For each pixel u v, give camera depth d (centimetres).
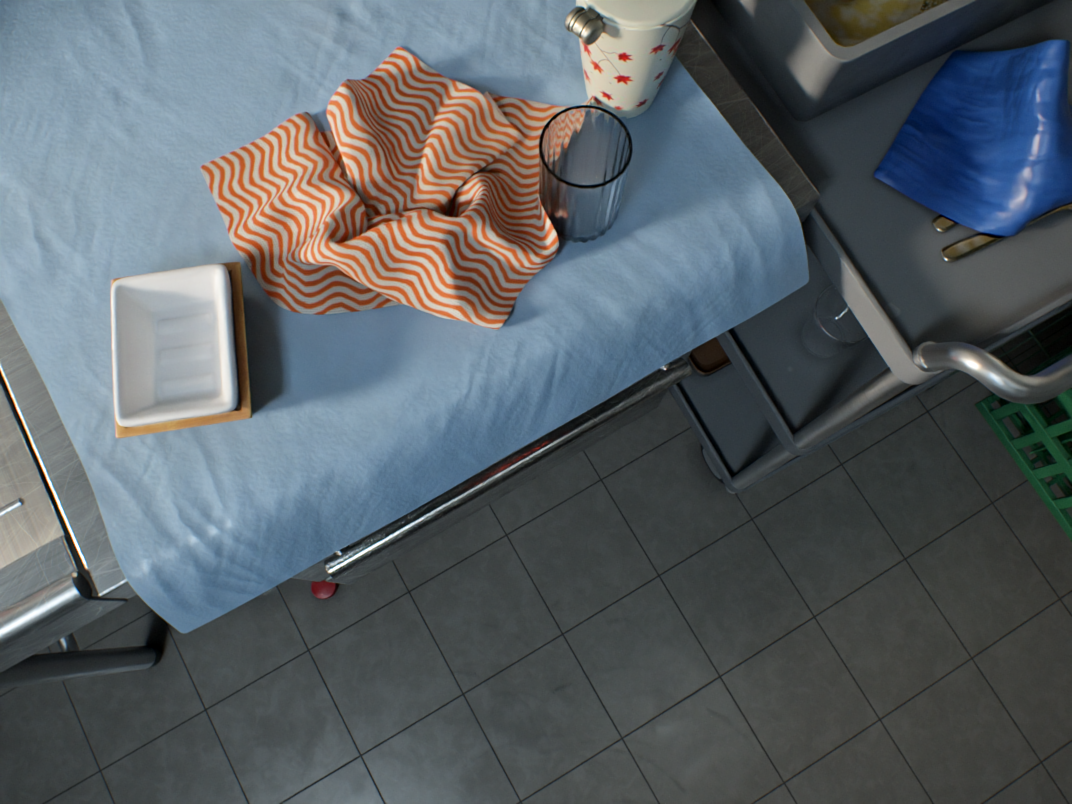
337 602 148.9
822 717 143.9
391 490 65.4
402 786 141.2
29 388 64.6
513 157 69.3
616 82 64.1
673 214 68.0
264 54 72.0
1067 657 146.3
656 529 152.1
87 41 72.4
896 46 70.1
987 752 142.4
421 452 64.8
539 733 143.4
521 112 70.4
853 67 69.6
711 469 152.2
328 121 70.4
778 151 69.8
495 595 149.2
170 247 67.5
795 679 145.5
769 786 141.2
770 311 110.1
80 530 61.9
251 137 70.0
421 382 64.3
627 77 63.1
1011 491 153.8
